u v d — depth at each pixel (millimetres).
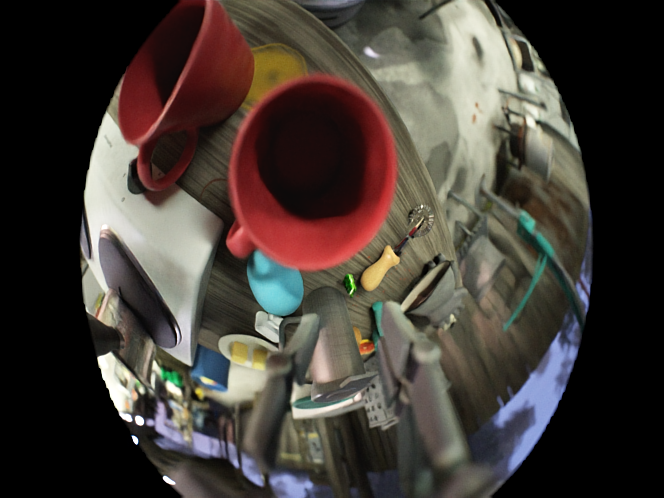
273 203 112
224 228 155
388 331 90
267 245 78
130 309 66
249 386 2526
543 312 495
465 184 1198
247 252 87
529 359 475
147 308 79
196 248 102
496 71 506
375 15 416
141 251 63
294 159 139
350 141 119
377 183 89
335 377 146
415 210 202
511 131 669
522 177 1007
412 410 53
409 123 837
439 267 244
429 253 269
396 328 79
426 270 294
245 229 66
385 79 670
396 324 83
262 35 69
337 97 64
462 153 1016
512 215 887
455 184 1170
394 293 301
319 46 90
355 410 1801
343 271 234
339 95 59
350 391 155
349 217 110
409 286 304
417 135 888
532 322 603
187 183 115
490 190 1345
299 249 95
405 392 63
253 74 87
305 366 78
